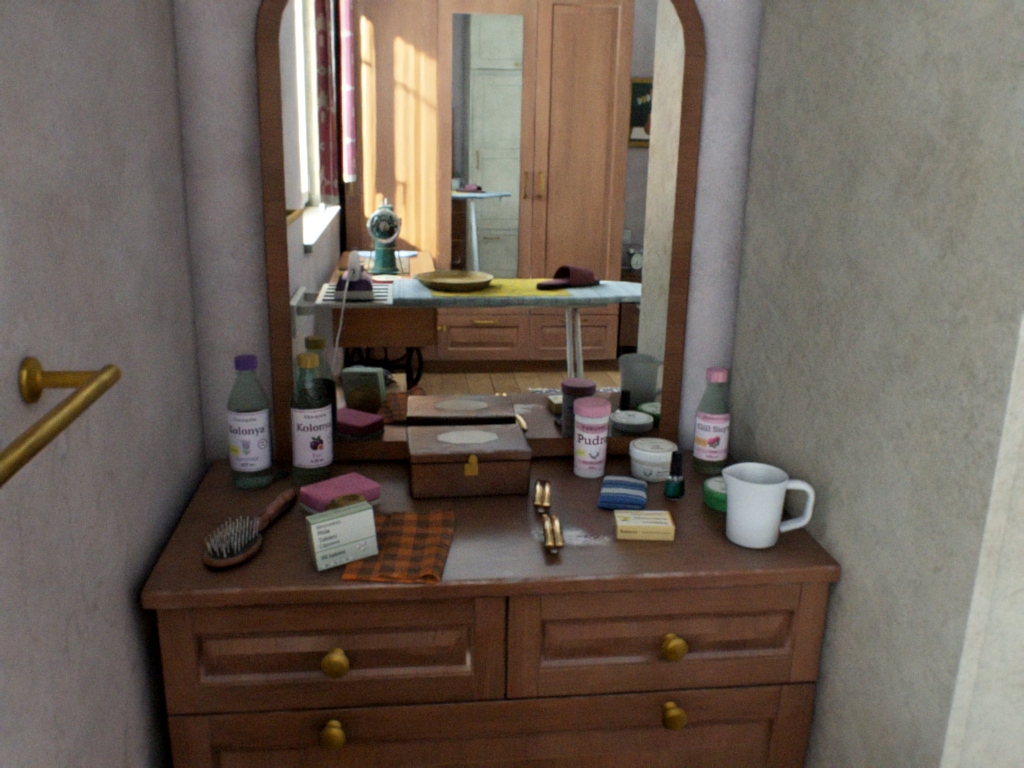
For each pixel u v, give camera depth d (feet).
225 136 4.459
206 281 4.640
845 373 3.737
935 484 3.103
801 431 4.161
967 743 3.098
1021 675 3.045
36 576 2.609
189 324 4.553
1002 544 2.889
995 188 2.762
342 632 3.681
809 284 4.061
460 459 4.355
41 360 2.669
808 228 4.062
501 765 3.922
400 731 3.812
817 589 3.857
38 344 2.648
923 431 3.173
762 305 4.599
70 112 2.918
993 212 2.774
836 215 3.796
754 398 4.719
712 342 5.050
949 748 3.057
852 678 3.695
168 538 4.093
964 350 2.932
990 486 2.805
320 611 3.616
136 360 3.635
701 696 3.940
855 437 3.659
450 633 3.736
